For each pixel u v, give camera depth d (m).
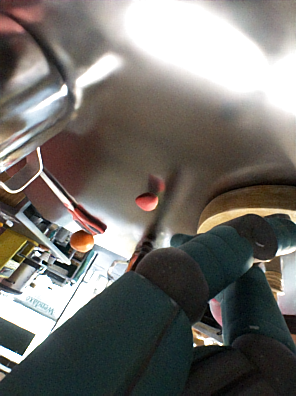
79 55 0.122
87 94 0.143
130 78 0.120
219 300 0.080
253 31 0.084
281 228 0.055
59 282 3.800
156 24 0.095
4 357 3.574
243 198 0.142
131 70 0.116
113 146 0.178
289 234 0.055
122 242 0.418
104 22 0.103
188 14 0.088
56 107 0.138
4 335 3.592
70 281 3.810
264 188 0.138
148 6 0.091
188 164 0.158
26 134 0.125
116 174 0.213
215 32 0.088
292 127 0.106
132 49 0.107
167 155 0.159
